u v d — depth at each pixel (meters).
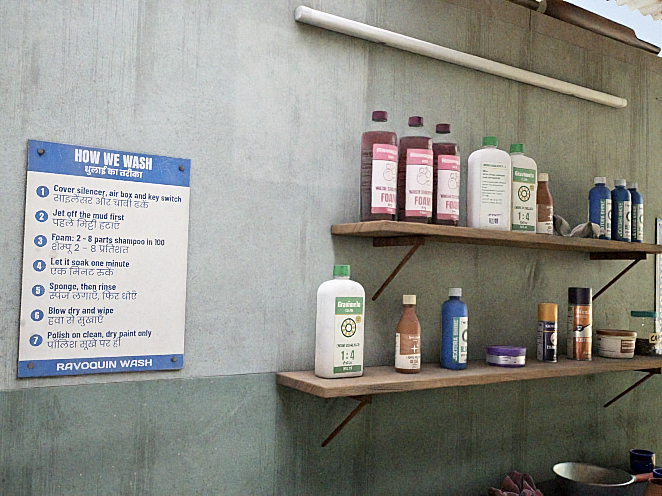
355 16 1.563
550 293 1.933
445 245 1.709
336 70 1.531
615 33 2.149
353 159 1.553
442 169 1.532
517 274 1.857
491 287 1.799
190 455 1.323
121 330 1.247
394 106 1.623
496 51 1.824
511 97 1.854
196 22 1.344
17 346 1.154
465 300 1.745
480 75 1.788
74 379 1.205
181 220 1.315
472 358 1.756
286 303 1.449
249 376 1.397
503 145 1.833
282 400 1.440
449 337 1.559
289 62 1.462
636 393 2.161
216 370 1.357
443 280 1.703
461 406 1.732
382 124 1.602
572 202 1.995
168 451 1.299
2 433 1.139
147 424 1.277
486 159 1.589
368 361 1.569
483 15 1.798
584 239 1.698
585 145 2.033
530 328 1.883
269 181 1.430
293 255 1.460
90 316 1.217
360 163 1.479
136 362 1.262
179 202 1.313
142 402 1.272
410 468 1.634
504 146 1.836
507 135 1.843
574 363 1.740
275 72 1.442
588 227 1.778
